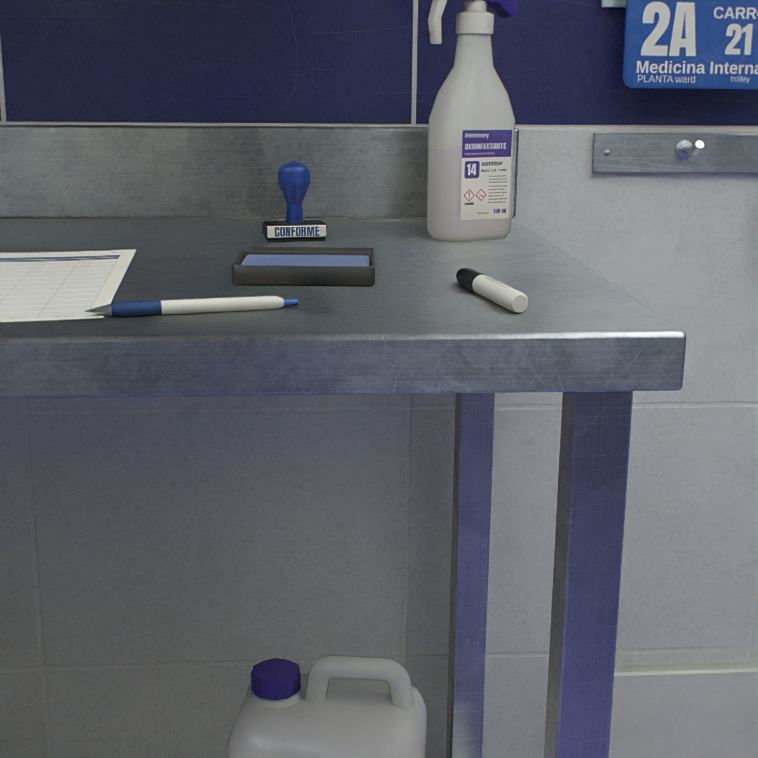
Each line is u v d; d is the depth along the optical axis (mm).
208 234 1158
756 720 1507
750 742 1514
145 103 1271
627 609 1474
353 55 1274
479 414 1311
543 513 1431
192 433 1371
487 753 1512
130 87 1265
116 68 1259
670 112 1317
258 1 1252
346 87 1283
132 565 1408
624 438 785
